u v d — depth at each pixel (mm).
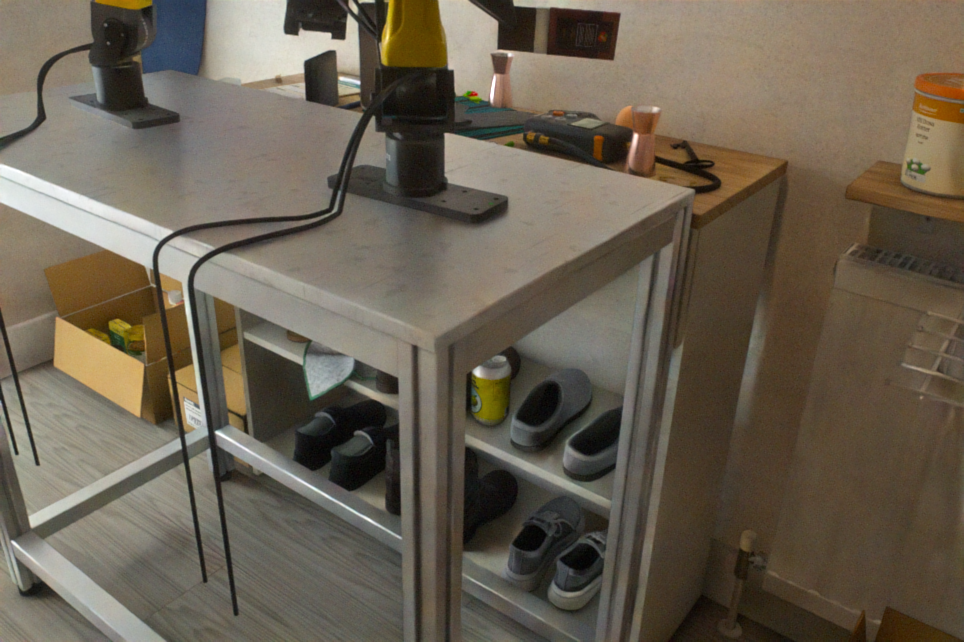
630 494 1132
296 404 1894
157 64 1865
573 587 1425
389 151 874
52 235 2201
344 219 844
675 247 968
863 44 1111
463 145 1103
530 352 1653
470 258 764
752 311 1302
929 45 1066
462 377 676
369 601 1542
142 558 1622
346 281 711
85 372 2090
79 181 924
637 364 1052
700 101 1271
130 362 1971
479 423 1432
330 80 1377
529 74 1436
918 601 1234
